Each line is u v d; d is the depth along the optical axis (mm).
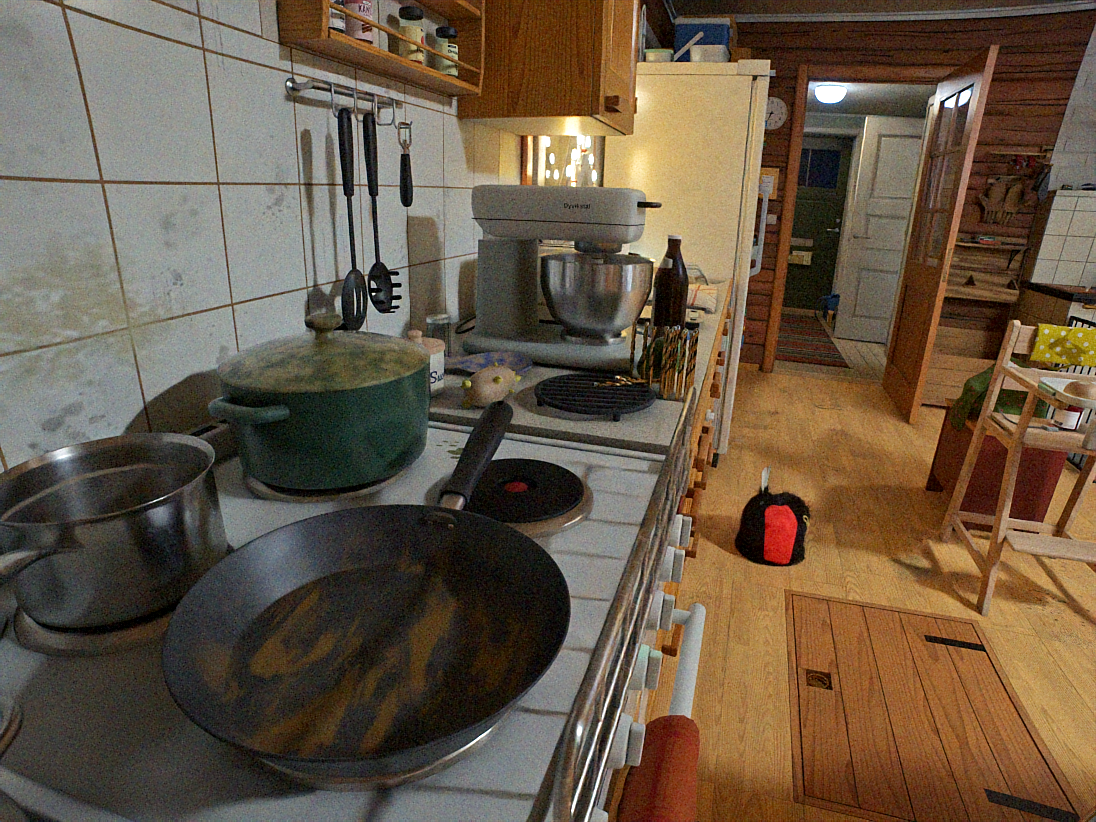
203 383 734
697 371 1087
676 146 2365
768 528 2044
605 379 959
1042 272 3569
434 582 468
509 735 356
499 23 1176
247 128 736
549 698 386
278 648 387
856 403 3841
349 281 877
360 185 989
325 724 331
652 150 2397
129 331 622
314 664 376
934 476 2618
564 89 1185
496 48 1195
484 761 337
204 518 448
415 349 682
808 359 4887
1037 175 3511
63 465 470
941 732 1379
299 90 813
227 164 716
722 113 2272
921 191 3681
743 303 2493
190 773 316
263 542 442
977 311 3886
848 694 1502
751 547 2099
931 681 1540
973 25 3385
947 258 3124
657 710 1456
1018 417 1945
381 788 315
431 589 459
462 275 1414
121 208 593
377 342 665
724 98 2251
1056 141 3444
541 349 1076
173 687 300
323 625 413
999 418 1928
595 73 1159
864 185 5237
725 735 1381
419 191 1173
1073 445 1709
